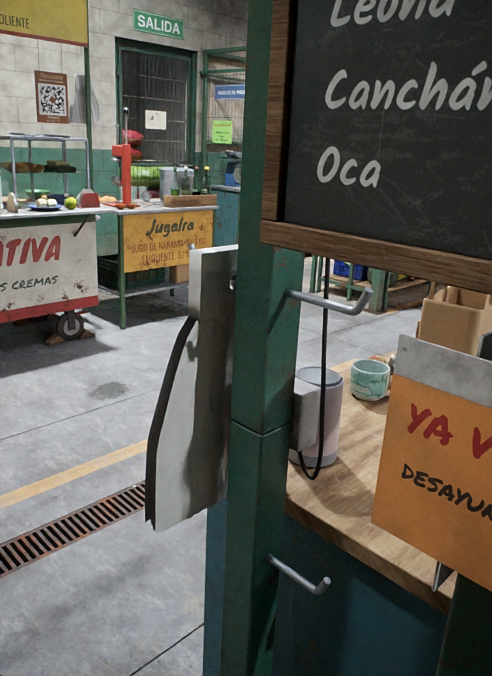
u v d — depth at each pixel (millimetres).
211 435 778
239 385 718
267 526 769
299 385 757
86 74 3381
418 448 415
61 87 3284
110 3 5008
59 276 3577
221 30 5936
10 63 4549
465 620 462
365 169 439
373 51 415
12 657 1514
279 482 762
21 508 2117
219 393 766
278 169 493
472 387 378
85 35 3299
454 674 480
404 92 404
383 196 433
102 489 2260
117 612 1681
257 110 609
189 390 723
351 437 1086
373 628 838
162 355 3672
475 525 393
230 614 832
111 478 2336
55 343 3745
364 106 429
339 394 948
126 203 4021
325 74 448
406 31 394
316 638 934
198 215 4336
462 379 382
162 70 11526
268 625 841
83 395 3055
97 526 2069
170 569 1862
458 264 393
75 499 2189
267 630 842
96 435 2660
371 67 419
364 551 795
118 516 2112
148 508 768
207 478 798
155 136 12098
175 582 1808
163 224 4123
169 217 4146
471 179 382
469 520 395
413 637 787
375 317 4748
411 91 400
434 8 377
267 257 641
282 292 663
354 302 5167
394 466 433
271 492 754
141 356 3636
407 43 395
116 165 5476
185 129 6176
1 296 3343
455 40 372
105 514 2126
